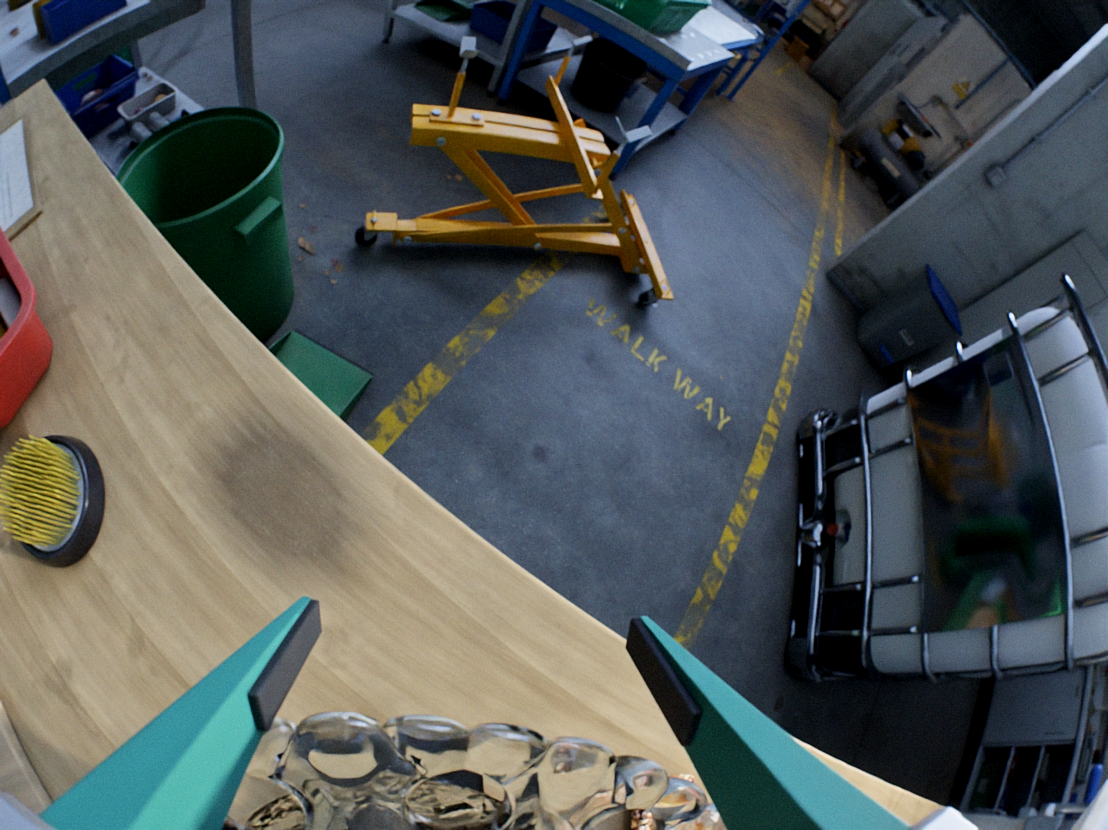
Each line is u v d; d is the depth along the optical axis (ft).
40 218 0.499
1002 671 1.886
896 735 4.155
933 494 2.977
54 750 0.253
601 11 3.830
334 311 3.711
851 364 6.367
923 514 3.025
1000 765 3.891
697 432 4.597
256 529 0.541
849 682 4.181
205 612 0.470
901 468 3.531
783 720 3.716
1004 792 3.044
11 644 0.283
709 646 3.773
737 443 4.751
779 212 7.370
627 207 4.993
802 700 3.878
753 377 5.238
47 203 0.514
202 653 0.446
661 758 0.603
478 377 3.967
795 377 5.586
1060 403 1.903
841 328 6.648
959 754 4.539
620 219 3.988
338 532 0.584
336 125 4.521
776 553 4.426
